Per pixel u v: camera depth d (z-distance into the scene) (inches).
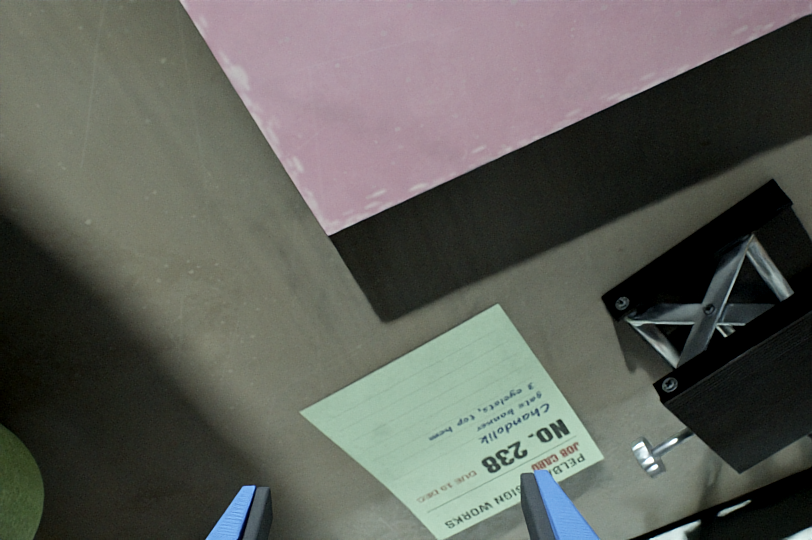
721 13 11.93
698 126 14.17
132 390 14.92
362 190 12.39
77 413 14.96
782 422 16.00
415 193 12.67
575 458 19.47
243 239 13.36
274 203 13.06
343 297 14.72
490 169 13.67
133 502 16.97
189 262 13.39
